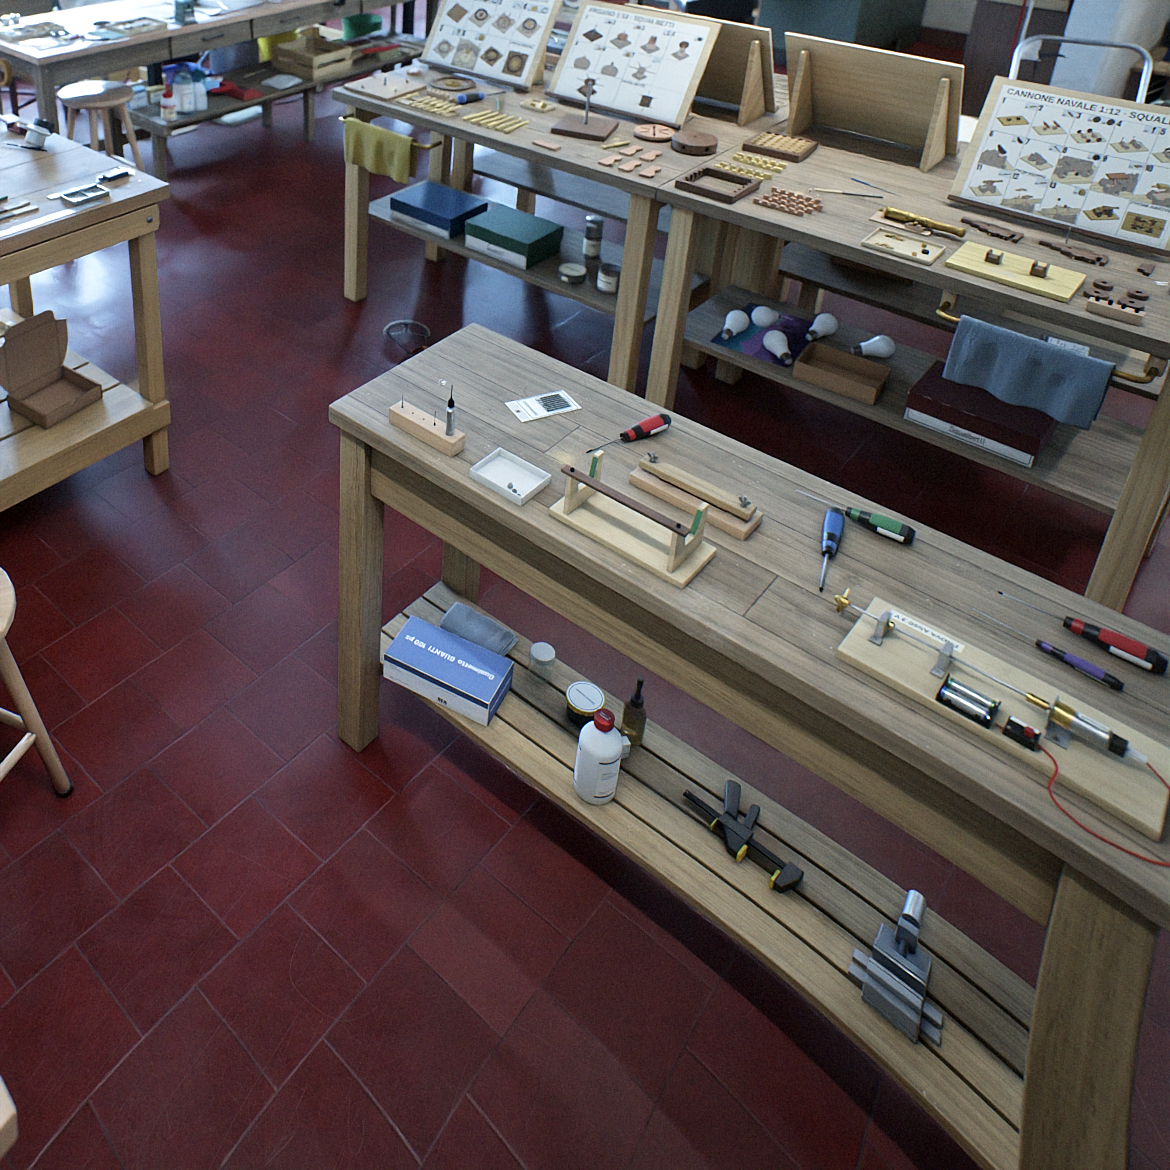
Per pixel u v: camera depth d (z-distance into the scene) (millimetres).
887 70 2973
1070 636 1448
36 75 4116
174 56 4503
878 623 1411
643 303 3072
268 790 2122
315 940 1860
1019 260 2436
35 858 1991
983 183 2707
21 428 2785
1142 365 2922
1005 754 1283
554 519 1649
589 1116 1651
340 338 3672
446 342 2116
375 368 3501
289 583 2629
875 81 3026
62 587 2616
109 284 4024
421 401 1930
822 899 1733
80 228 2551
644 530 1611
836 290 3316
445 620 2240
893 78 2979
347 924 1885
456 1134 1627
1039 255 2487
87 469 3026
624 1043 1729
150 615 2535
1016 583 1533
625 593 1547
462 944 1855
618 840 1817
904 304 3222
